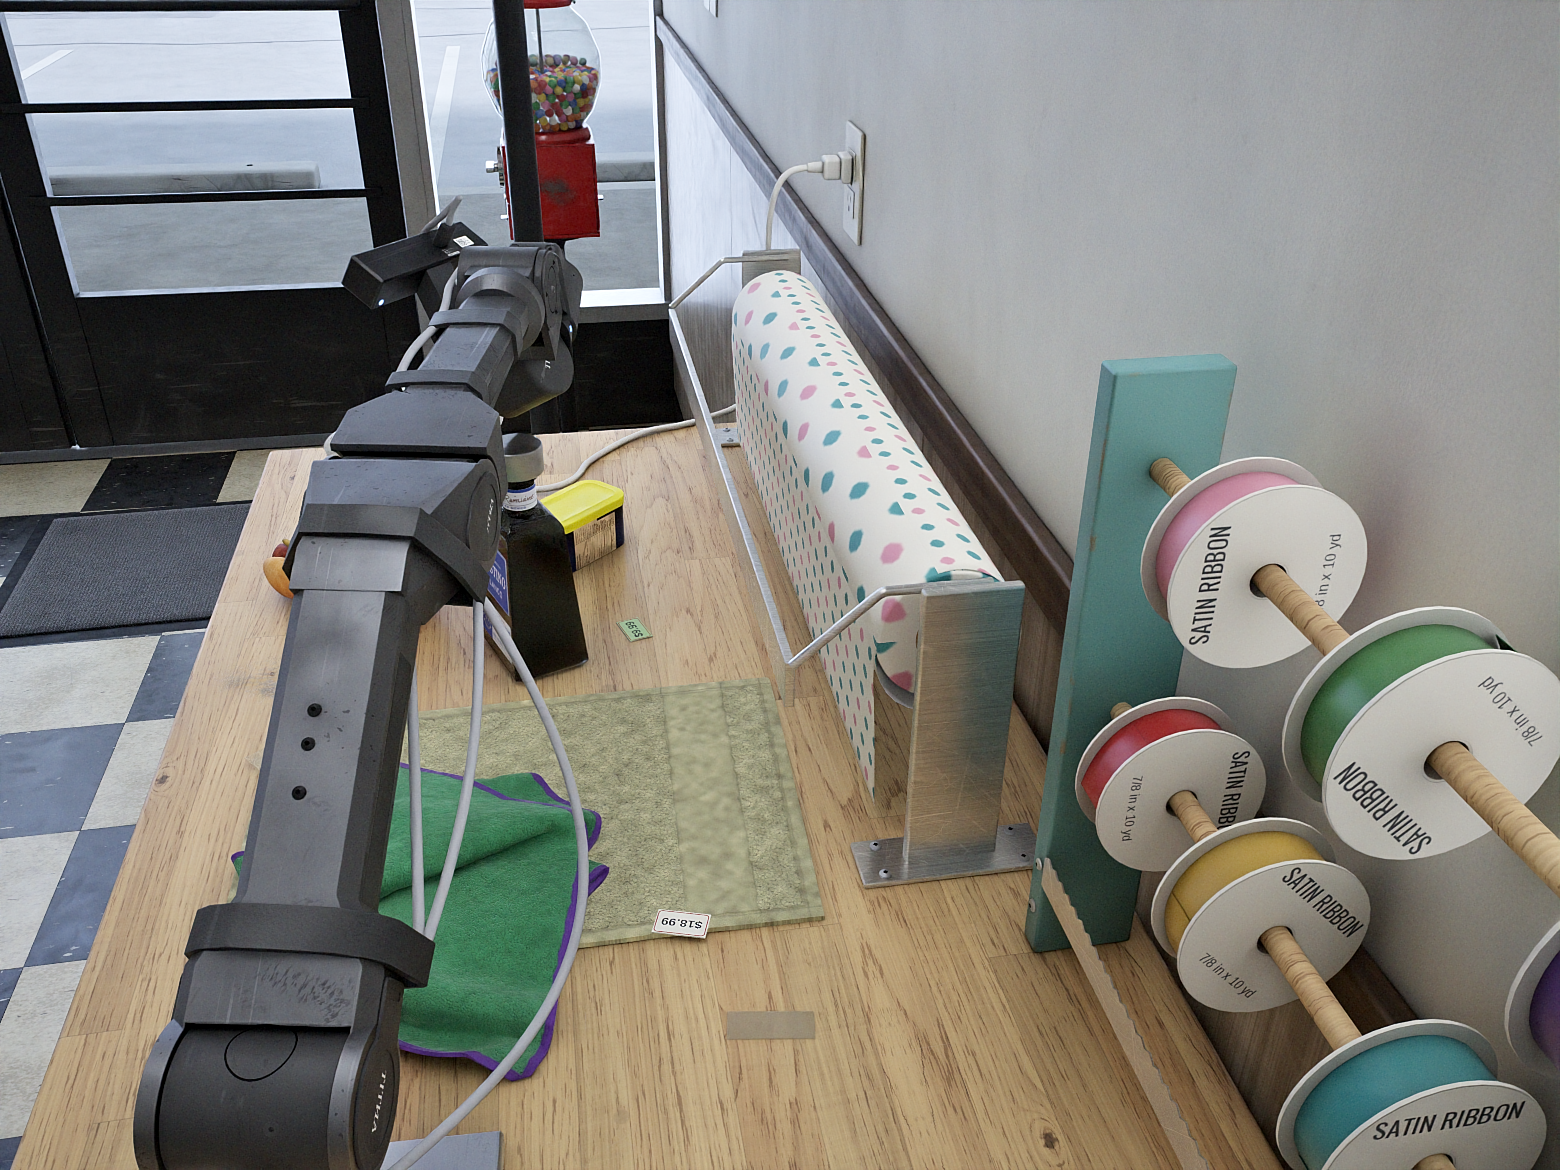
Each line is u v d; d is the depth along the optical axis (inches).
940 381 46.05
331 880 21.38
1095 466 24.93
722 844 33.74
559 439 55.54
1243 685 26.93
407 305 136.21
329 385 138.90
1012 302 38.35
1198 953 22.02
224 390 137.22
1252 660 22.20
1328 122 22.55
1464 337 19.65
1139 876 30.19
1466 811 17.97
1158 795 24.99
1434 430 20.48
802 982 30.01
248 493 130.01
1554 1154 19.25
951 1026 28.98
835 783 36.13
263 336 135.22
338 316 135.56
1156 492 25.13
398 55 123.47
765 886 32.44
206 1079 19.93
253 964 20.88
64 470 133.98
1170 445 24.67
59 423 135.88
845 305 56.76
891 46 48.76
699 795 35.40
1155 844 25.62
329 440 37.19
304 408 139.63
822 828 34.53
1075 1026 29.02
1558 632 18.28
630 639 42.20
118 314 131.68
